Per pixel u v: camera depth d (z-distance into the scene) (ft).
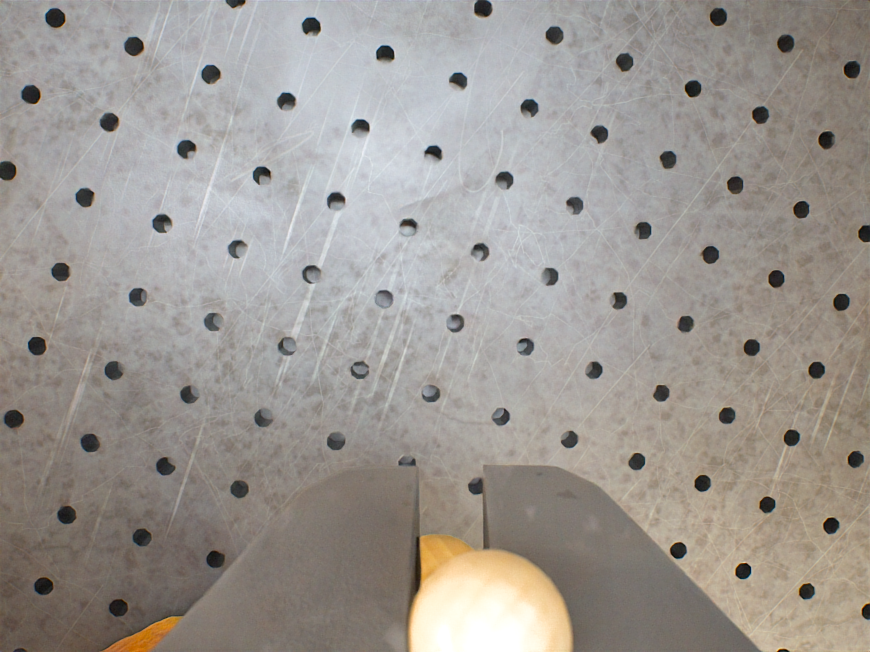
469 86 0.775
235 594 0.250
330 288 0.778
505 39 0.774
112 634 0.784
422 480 0.799
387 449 0.794
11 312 0.755
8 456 0.764
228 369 0.775
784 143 0.805
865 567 0.845
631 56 0.786
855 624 0.849
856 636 0.850
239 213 0.765
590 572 0.257
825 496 0.835
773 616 0.840
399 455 0.795
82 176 0.751
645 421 0.813
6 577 0.772
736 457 0.824
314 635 0.231
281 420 0.783
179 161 0.757
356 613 0.240
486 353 0.795
